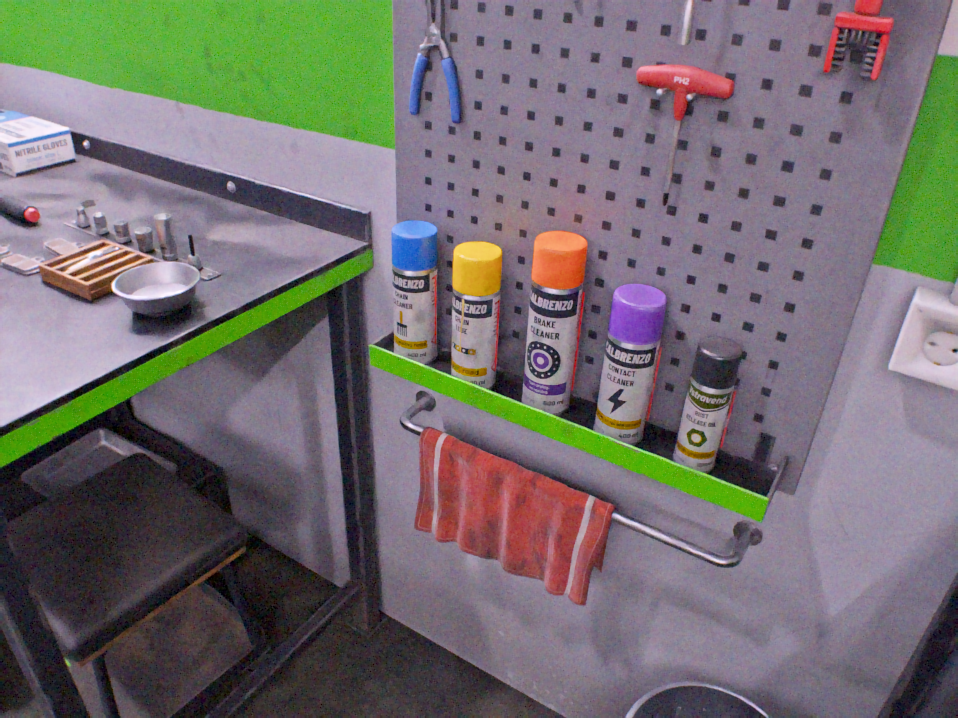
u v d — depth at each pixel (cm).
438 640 154.9
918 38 64.7
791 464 90.2
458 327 99.0
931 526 85.9
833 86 70.3
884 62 67.0
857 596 95.5
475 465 111.4
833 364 82.0
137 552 117.9
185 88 124.1
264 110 116.2
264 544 177.9
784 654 106.3
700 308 88.0
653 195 85.2
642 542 112.0
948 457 81.4
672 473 88.9
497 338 100.3
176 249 105.4
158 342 87.3
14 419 73.7
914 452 83.3
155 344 86.9
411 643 155.8
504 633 141.1
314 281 106.4
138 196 128.5
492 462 110.0
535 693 144.2
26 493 160.5
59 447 170.0
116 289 89.9
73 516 124.0
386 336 111.3
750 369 87.8
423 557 144.7
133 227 116.6
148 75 128.0
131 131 137.5
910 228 73.8
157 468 135.6
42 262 104.8
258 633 139.6
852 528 91.7
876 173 71.5
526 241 97.4
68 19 133.7
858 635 97.9
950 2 62.3
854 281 77.0
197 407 168.0
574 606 126.7
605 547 107.6
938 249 73.2
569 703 139.6
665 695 109.2
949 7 62.5
